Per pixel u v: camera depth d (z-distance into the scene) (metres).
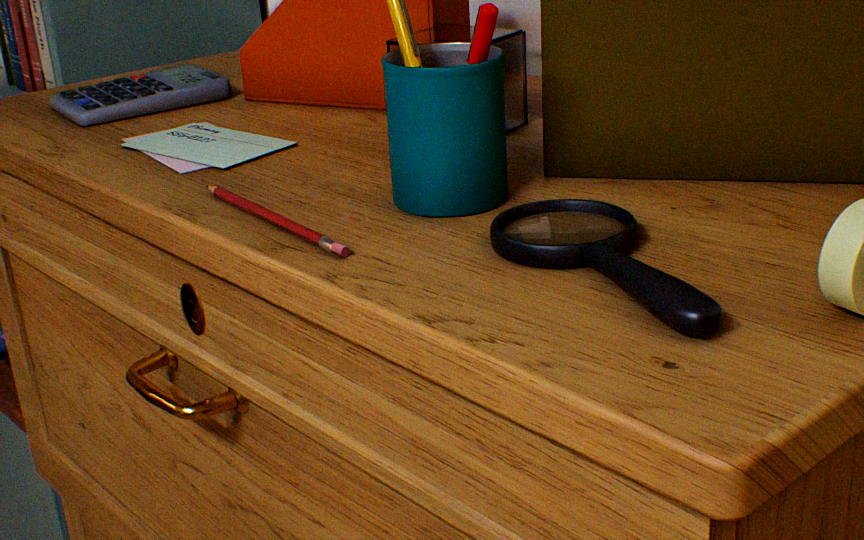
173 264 0.769
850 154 0.699
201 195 0.760
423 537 0.626
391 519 0.647
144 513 0.970
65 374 1.019
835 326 0.521
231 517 0.826
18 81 1.439
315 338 0.650
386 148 0.842
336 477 0.682
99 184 0.800
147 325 0.827
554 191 0.726
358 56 0.941
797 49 0.682
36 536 1.491
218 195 0.746
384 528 0.656
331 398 0.658
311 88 0.975
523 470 0.536
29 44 1.372
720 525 0.459
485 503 0.569
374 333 0.576
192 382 0.805
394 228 0.678
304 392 0.681
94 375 0.960
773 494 0.443
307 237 0.659
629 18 0.699
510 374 0.502
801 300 0.549
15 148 0.907
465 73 0.655
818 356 0.494
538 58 1.062
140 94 0.987
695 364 0.494
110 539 1.066
